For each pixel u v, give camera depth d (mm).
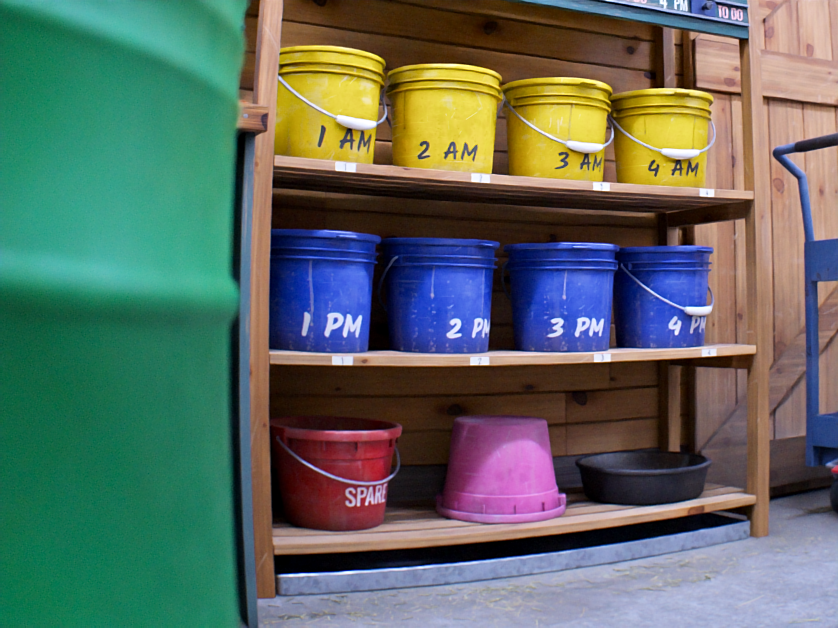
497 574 1879
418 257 2065
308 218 2247
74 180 411
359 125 1992
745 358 2362
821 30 3139
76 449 384
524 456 2044
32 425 365
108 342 416
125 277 429
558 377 2486
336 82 1998
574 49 2721
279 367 2130
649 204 2495
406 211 2377
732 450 2613
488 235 2475
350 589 1719
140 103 460
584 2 2280
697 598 1731
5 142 379
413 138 2133
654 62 2850
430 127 2127
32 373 371
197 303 487
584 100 2320
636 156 2423
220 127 554
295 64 1997
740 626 1542
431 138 2123
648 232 2720
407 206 2381
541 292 2186
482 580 1867
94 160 424
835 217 3007
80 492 381
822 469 2761
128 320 429
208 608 463
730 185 2820
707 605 1681
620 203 2464
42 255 387
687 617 1611
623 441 2539
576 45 2727
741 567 1949
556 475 2418
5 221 373
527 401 2427
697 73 2818
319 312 1895
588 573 1937
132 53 453
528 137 2301
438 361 1921
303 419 2047
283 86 2001
